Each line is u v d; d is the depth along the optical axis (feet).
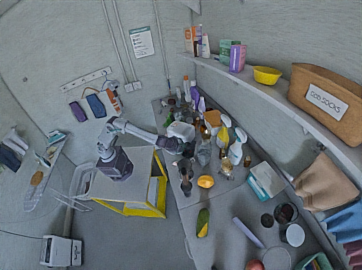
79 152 5.544
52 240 2.316
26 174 2.818
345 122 0.471
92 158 6.079
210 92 4.036
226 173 2.118
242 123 2.832
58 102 3.680
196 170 2.470
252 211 1.708
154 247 3.515
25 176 2.751
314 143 1.181
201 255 1.375
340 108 0.479
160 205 4.257
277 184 1.584
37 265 1.661
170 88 4.859
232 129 3.186
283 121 1.658
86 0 2.033
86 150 5.609
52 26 2.086
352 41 0.413
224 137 2.506
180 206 1.985
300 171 1.469
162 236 3.796
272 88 1.184
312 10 0.615
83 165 5.721
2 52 1.625
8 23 1.253
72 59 3.001
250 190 1.979
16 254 1.264
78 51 2.925
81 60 3.144
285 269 0.930
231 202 1.897
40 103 3.370
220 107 3.607
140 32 3.200
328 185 0.849
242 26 1.710
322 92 0.582
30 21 1.638
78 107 3.966
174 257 3.221
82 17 2.317
